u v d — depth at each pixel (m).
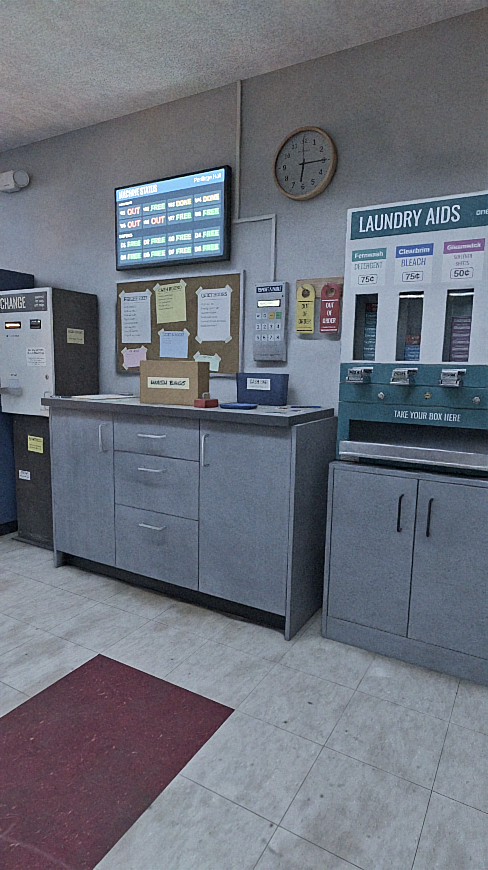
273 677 1.826
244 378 2.429
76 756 1.444
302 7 1.918
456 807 1.301
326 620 2.081
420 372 1.851
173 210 2.624
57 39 2.138
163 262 2.694
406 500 1.860
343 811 1.283
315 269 2.345
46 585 2.533
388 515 1.900
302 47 2.160
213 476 2.158
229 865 1.140
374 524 1.932
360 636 2.016
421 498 1.832
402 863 1.152
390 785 1.365
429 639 1.877
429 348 1.825
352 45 2.140
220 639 2.069
